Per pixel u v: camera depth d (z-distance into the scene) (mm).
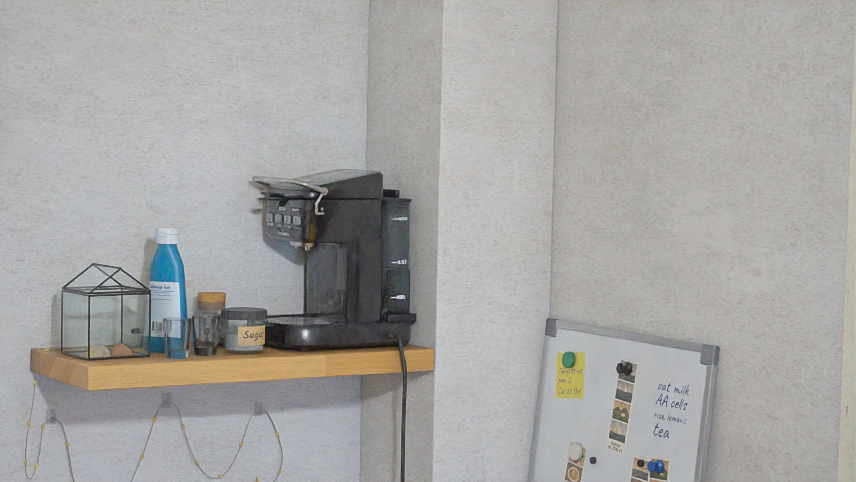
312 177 3100
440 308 3078
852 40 2591
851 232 2430
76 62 2969
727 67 2810
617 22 3032
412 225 3135
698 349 2856
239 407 3163
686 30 2888
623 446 2988
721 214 2826
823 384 2649
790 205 2700
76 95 2972
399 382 3177
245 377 2896
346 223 3027
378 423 3238
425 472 3112
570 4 3138
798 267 2688
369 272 3056
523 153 3146
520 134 3140
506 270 3143
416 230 3124
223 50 3104
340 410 3269
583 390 3089
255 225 3157
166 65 3051
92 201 2999
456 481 3118
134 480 3069
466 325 3108
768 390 2745
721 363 2831
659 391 2927
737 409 2803
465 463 3125
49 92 2948
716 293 2839
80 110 2978
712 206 2843
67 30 2957
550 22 3158
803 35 2672
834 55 2621
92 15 2978
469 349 3114
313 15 3189
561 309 3172
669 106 2925
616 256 3043
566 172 3154
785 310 2712
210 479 3143
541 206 3173
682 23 2896
